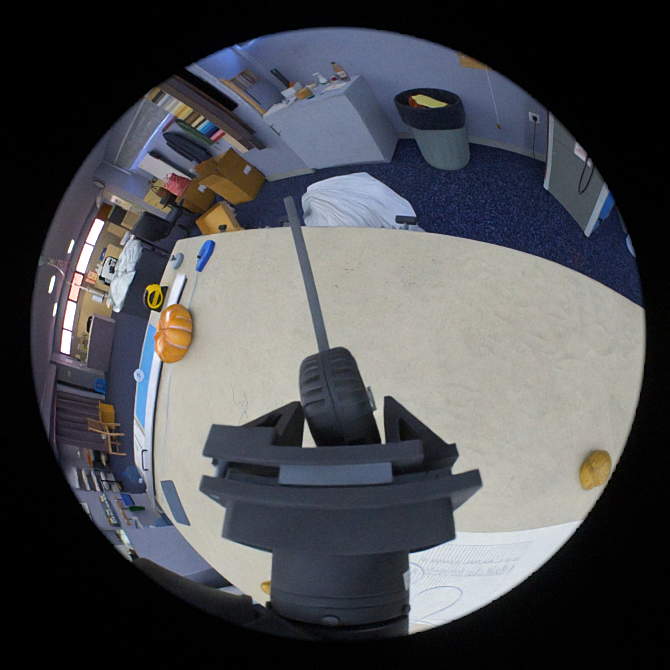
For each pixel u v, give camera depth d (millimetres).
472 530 286
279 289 587
